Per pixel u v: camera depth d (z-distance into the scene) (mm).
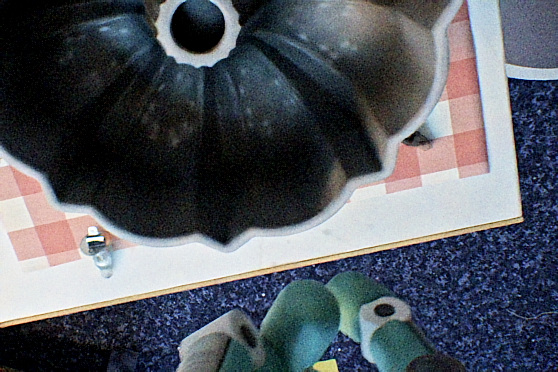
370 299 212
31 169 415
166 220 446
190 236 430
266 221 433
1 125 417
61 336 1671
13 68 437
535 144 1449
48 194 421
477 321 1618
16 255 555
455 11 376
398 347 194
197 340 175
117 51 481
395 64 440
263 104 494
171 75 484
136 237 431
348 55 472
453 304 1602
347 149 441
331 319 187
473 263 1560
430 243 1544
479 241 1539
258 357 178
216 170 490
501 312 1607
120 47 480
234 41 384
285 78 483
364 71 463
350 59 471
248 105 493
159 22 381
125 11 462
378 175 413
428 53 397
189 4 394
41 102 461
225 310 1628
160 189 473
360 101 453
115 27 473
